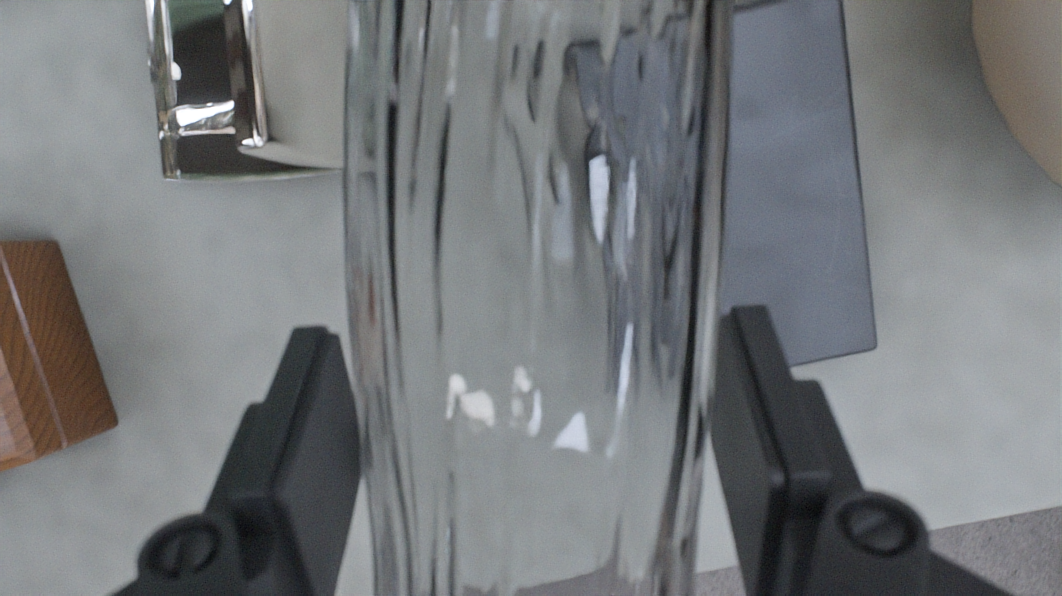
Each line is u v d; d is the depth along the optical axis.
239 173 0.359
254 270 0.363
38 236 0.370
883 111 0.336
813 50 0.280
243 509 0.112
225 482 0.125
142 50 0.359
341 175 0.356
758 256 0.306
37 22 0.361
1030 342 0.339
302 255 0.361
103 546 0.380
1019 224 0.335
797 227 0.302
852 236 0.303
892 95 0.335
